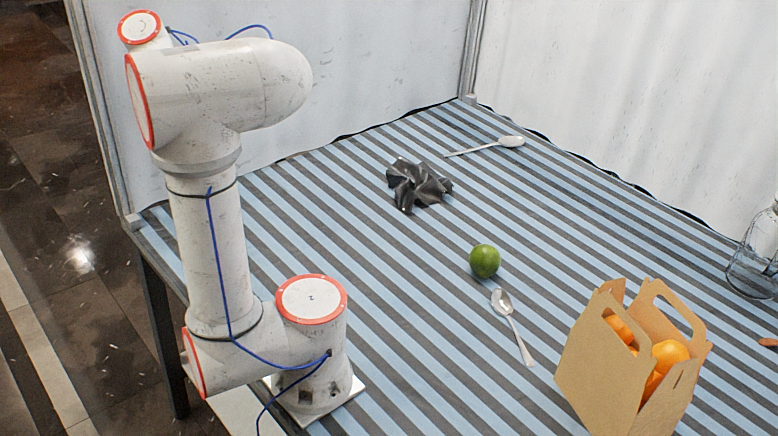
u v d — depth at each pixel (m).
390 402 1.161
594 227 1.618
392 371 1.217
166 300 1.676
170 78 0.738
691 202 1.680
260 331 0.984
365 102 1.876
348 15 1.684
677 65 1.571
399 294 1.383
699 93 1.544
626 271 1.491
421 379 1.206
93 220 2.701
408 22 1.820
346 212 1.601
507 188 1.732
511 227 1.596
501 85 2.011
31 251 2.526
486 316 1.347
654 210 1.694
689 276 1.492
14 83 3.604
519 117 2.001
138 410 1.989
